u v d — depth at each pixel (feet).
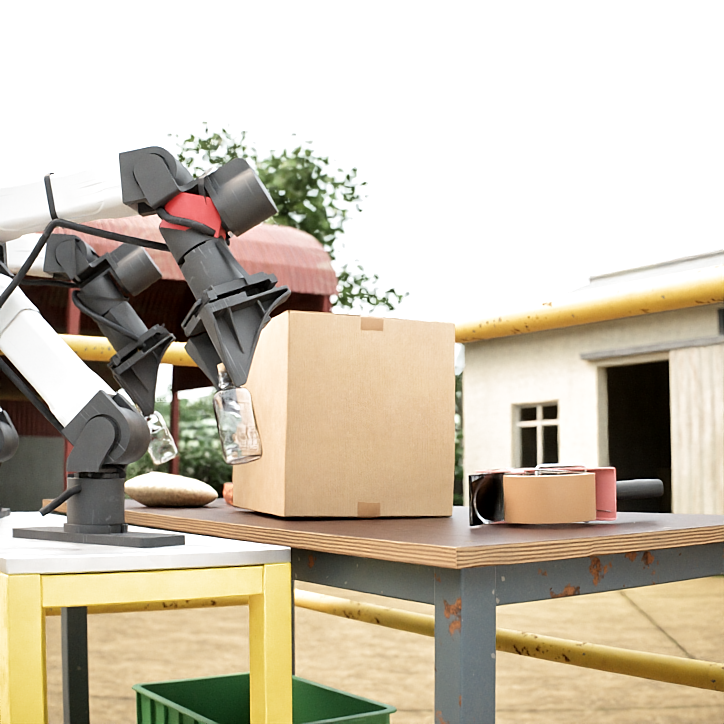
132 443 3.468
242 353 3.386
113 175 3.546
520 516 3.514
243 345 3.401
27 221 3.609
